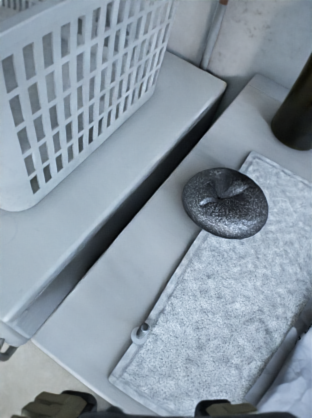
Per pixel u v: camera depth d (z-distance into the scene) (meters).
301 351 0.279
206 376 0.269
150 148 0.425
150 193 0.499
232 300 0.311
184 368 0.270
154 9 0.322
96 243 0.392
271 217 0.374
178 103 0.484
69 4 0.191
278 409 0.239
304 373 0.262
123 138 0.427
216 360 0.277
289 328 0.303
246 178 0.361
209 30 0.549
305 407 0.240
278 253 0.348
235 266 0.331
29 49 0.500
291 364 0.269
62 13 0.191
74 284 0.415
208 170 0.359
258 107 0.494
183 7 0.544
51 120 0.420
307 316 0.310
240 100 0.496
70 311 0.286
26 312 0.316
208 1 0.509
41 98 0.248
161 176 0.498
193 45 0.589
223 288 0.316
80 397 0.098
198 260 0.328
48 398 0.092
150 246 0.333
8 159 0.259
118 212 0.398
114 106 0.380
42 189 0.339
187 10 0.544
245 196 0.343
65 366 0.261
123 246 0.328
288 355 0.286
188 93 0.501
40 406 0.084
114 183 0.383
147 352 0.273
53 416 0.080
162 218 0.355
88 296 0.295
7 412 0.870
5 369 0.950
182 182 0.388
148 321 0.287
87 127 0.348
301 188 0.407
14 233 0.328
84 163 0.393
